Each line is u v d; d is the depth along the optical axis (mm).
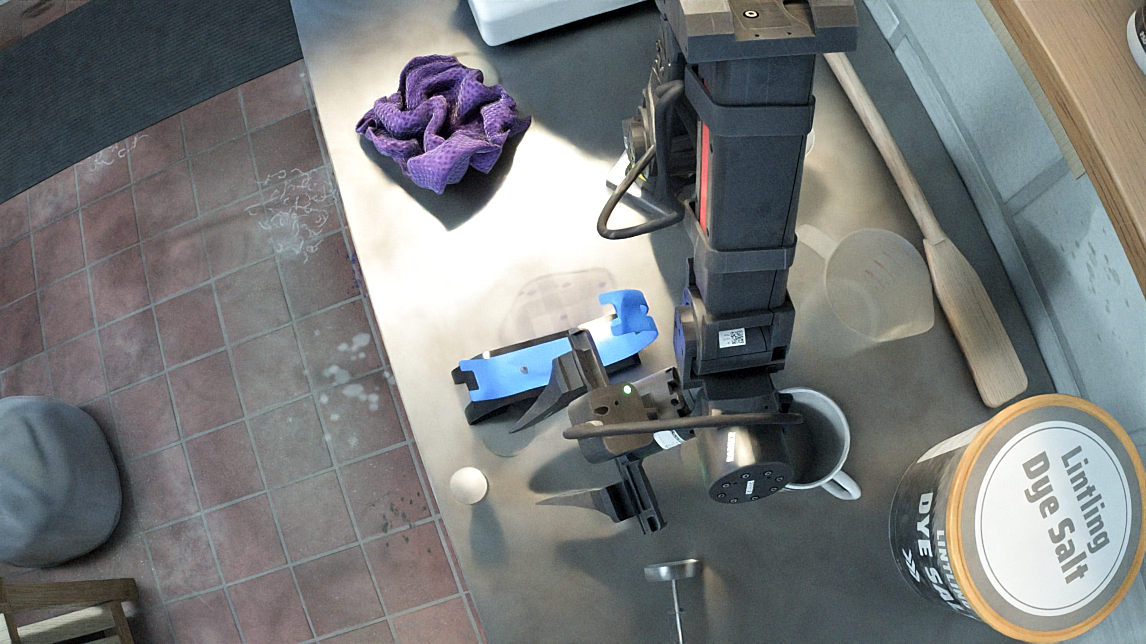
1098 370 674
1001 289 775
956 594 577
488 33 795
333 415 1608
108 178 1739
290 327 1651
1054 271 701
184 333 1649
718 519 724
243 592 1519
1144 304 583
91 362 1632
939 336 763
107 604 1373
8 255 1696
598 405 557
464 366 684
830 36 372
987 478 562
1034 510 556
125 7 1854
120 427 1598
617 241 786
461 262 782
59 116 1779
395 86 828
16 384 1620
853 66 835
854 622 699
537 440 742
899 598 704
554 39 841
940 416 745
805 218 792
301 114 1770
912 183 781
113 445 1588
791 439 736
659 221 536
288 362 1634
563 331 747
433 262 782
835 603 704
